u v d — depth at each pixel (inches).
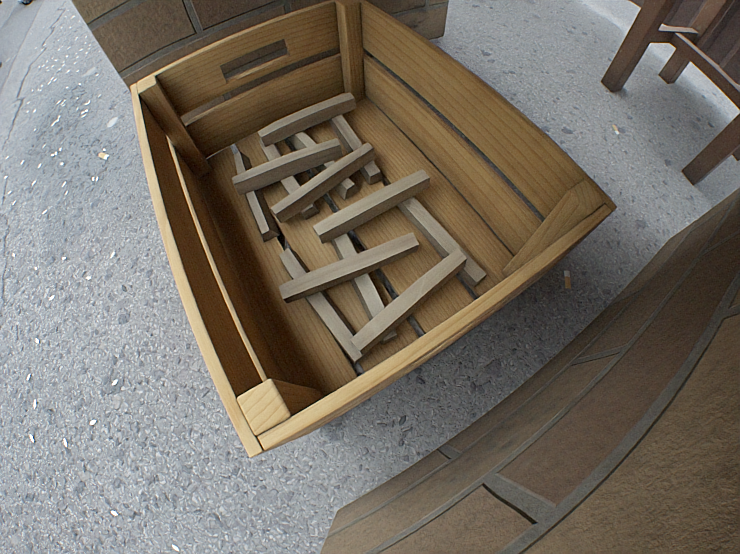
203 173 16.54
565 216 8.99
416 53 12.21
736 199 9.14
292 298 12.66
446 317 13.39
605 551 2.29
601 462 3.88
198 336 7.05
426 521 5.87
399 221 15.21
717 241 7.71
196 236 10.64
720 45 18.47
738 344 3.34
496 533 3.98
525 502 4.32
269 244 14.88
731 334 3.69
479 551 3.77
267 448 6.12
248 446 6.11
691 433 2.84
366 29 14.16
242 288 14.06
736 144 12.77
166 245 8.02
